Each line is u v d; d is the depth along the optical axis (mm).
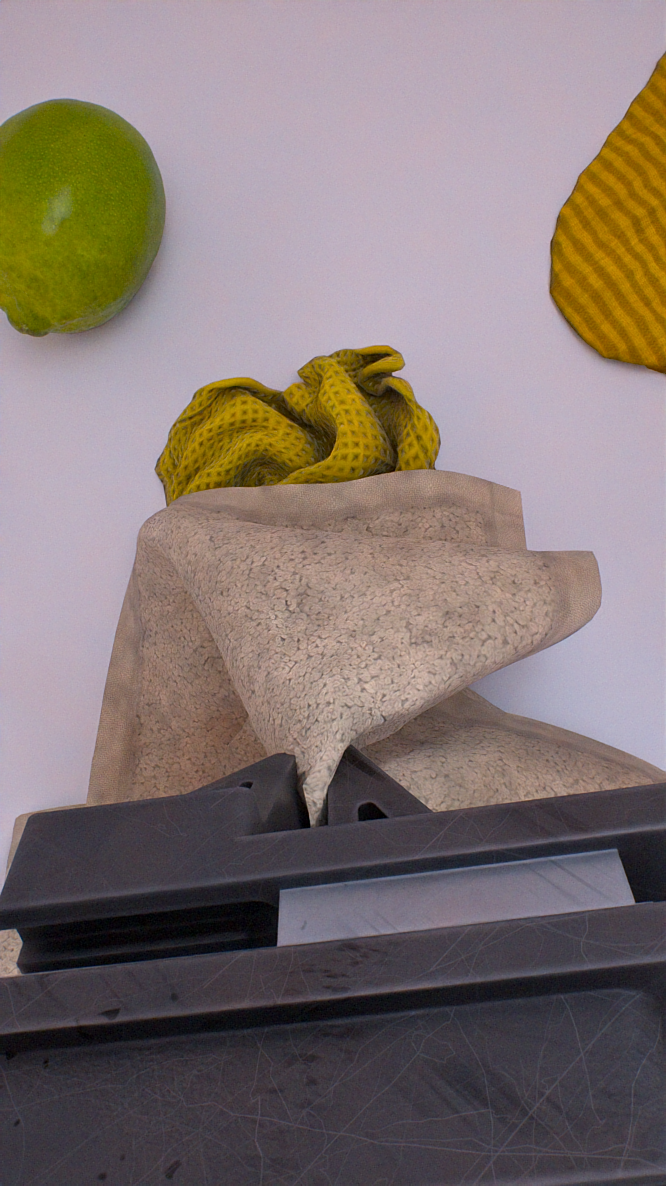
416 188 297
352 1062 94
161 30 325
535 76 302
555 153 294
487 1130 86
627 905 103
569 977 95
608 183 283
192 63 320
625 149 285
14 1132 94
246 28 320
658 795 112
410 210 296
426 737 204
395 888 110
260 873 112
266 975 100
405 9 314
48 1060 100
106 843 121
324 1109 90
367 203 298
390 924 106
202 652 246
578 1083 88
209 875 113
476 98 303
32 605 279
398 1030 96
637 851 110
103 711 266
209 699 251
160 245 304
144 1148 90
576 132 295
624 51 300
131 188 259
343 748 164
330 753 162
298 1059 95
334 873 111
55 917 115
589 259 277
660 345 266
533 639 183
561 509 267
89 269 258
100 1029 99
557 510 267
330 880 112
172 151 312
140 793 256
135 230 263
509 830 111
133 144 264
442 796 187
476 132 300
